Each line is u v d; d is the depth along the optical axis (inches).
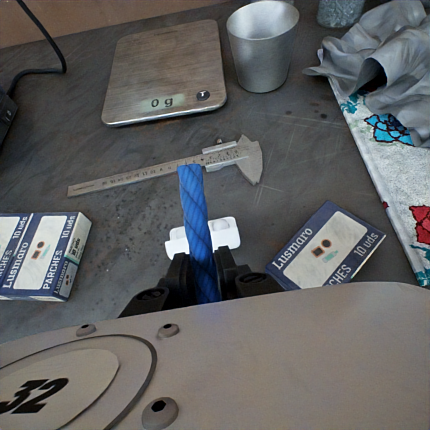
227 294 3.75
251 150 12.55
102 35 20.47
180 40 17.16
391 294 2.04
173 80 15.25
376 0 17.35
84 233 11.61
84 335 2.08
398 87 12.51
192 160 12.85
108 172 13.57
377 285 2.28
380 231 9.13
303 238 9.38
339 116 13.09
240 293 3.26
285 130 13.17
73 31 21.54
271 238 10.59
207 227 4.86
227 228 9.44
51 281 10.00
